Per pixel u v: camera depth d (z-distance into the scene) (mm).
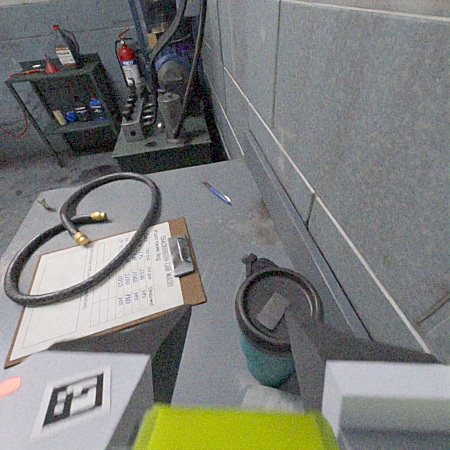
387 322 242
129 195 637
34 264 494
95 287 439
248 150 644
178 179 673
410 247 197
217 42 936
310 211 382
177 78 1208
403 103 179
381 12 185
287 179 448
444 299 177
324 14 252
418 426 61
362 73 214
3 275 480
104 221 572
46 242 536
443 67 147
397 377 65
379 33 188
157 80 1338
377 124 207
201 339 367
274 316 211
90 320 395
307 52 298
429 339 194
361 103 222
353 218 267
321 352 78
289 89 369
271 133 499
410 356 76
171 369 96
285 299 222
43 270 475
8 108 2385
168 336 91
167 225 539
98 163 2510
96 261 481
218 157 1862
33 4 1937
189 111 1458
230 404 308
